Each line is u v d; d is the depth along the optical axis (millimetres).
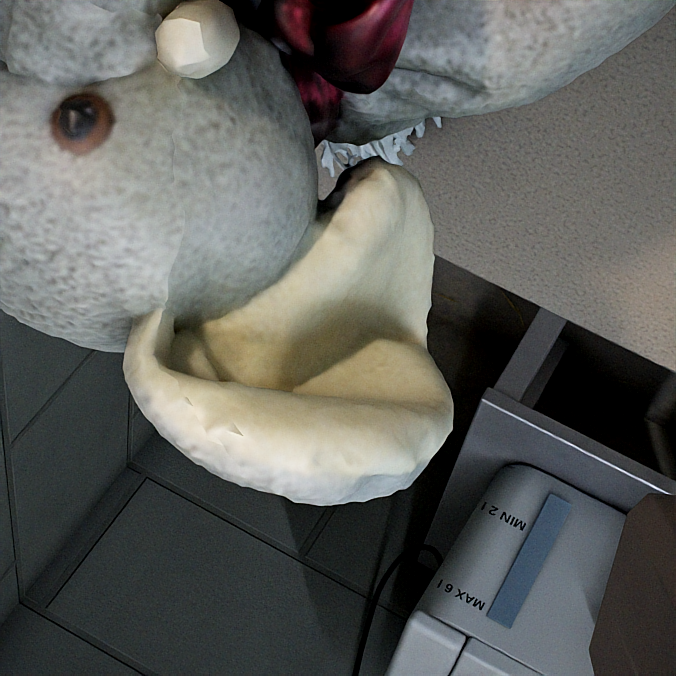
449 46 300
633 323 469
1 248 265
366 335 318
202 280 270
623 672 119
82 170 256
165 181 258
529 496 1365
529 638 1264
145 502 1682
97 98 258
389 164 311
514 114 431
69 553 1625
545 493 1370
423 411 283
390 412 271
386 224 300
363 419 264
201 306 276
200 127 261
